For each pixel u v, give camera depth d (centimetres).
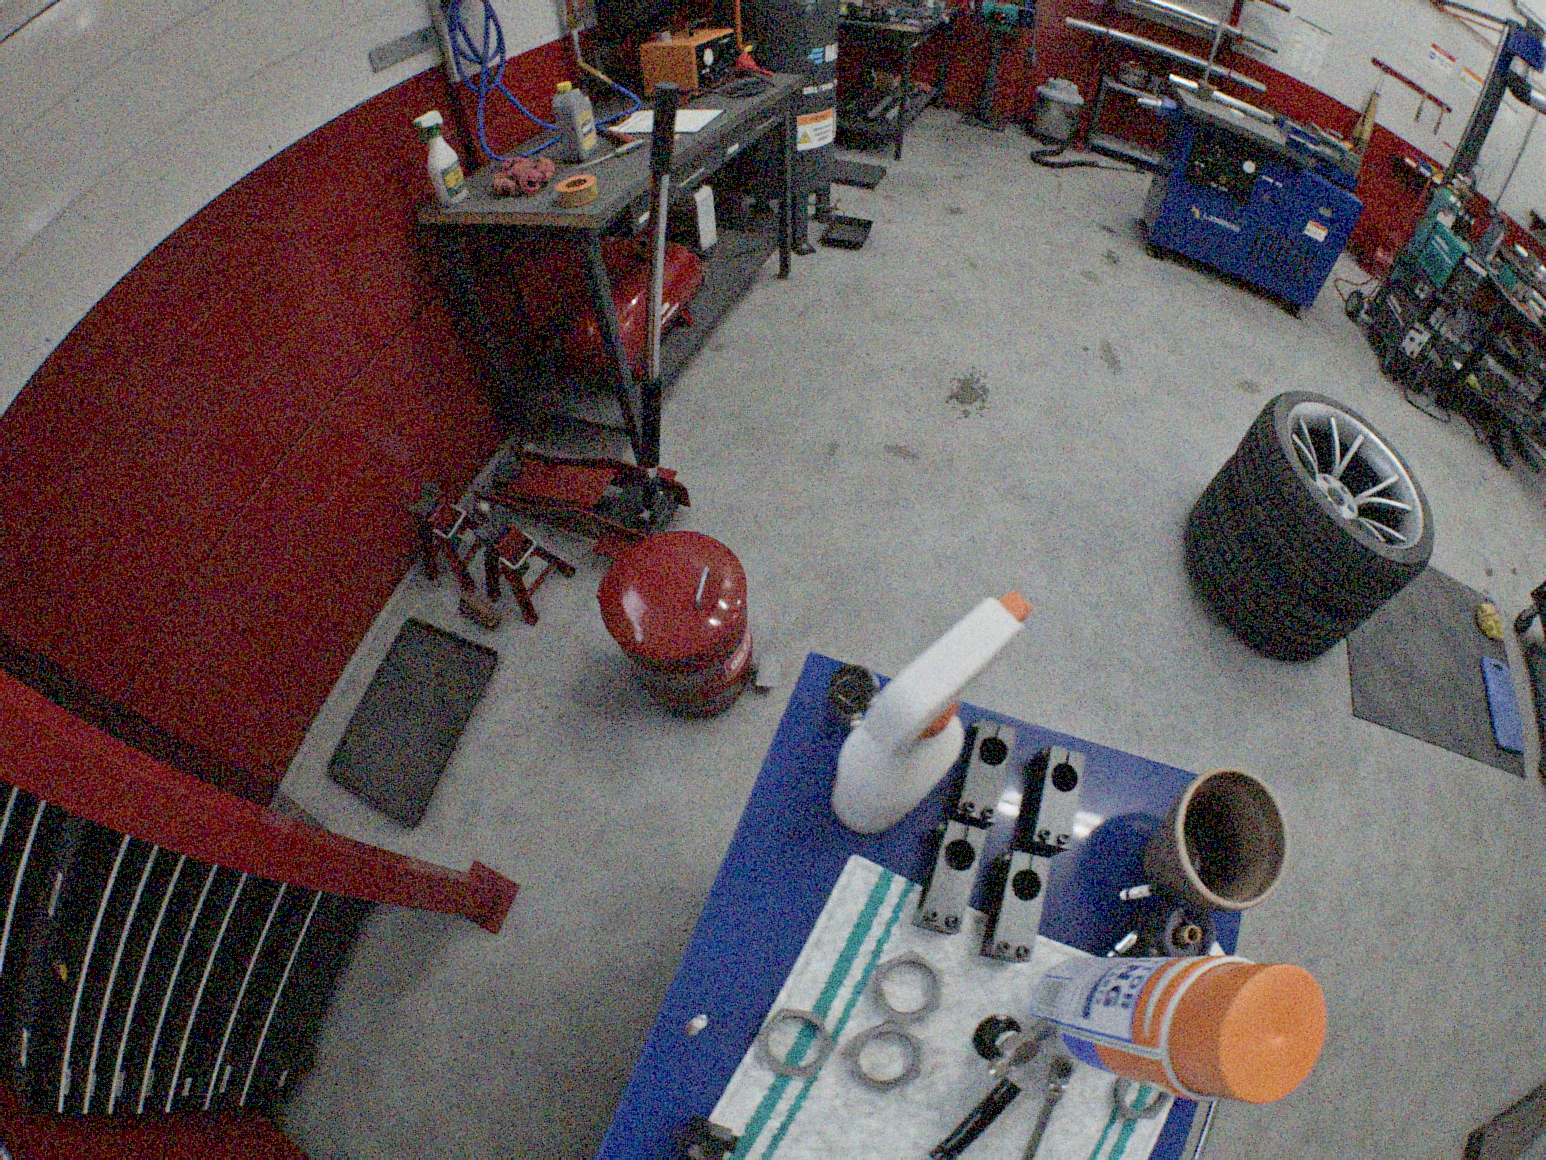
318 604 140.9
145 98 45.9
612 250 213.6
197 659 104.3
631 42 165.0
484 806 138.2
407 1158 89.2
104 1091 34.0
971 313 239.8
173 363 80.3
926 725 29.6
